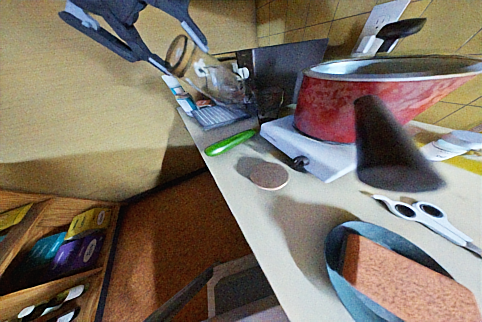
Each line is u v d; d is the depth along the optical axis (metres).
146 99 0.581
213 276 0.592
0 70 0.360
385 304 0.096
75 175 0.695
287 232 0.171
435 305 0.093
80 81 0.446
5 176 0.552
